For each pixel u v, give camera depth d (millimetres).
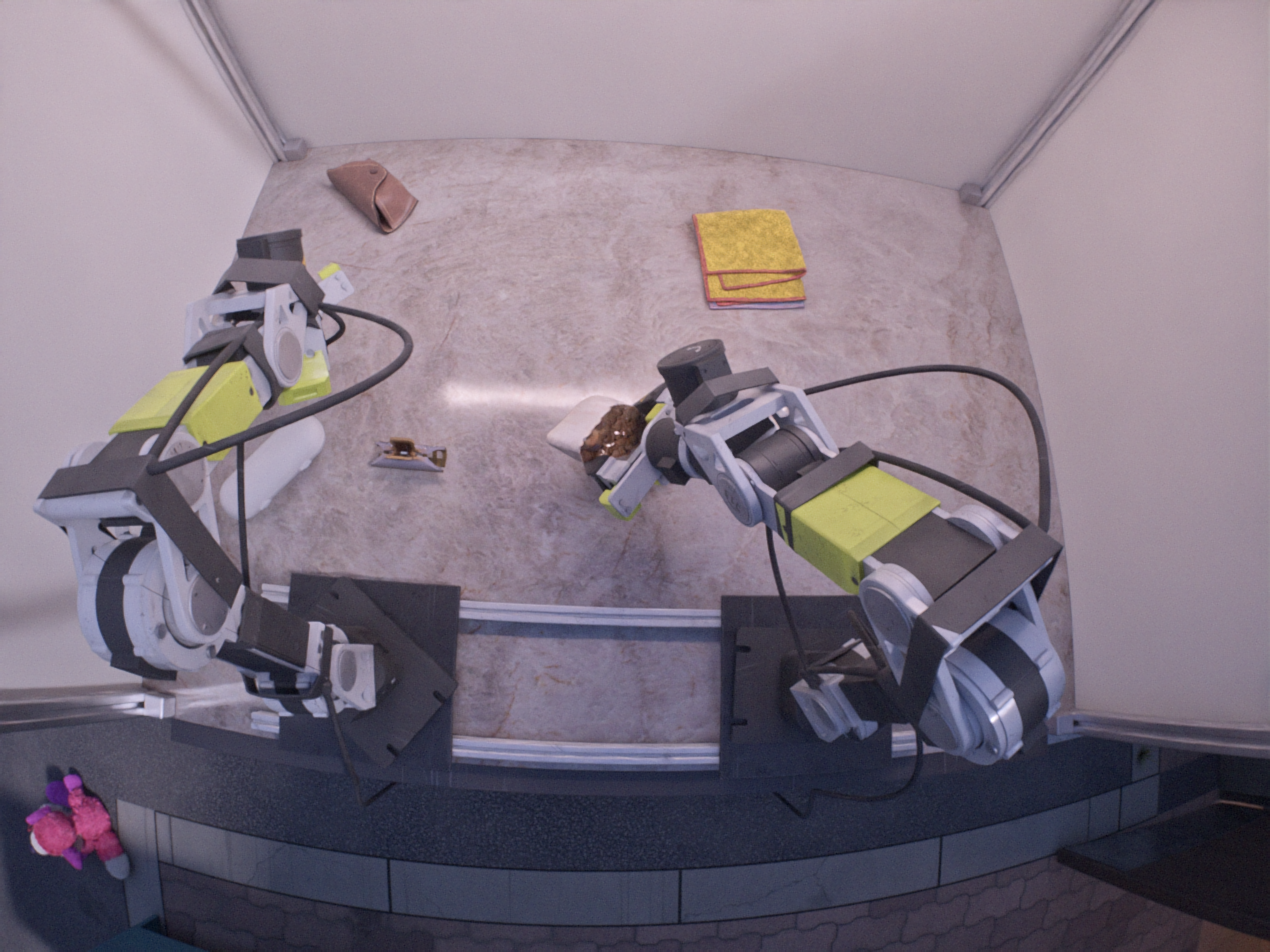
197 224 612
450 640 571
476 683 585
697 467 453
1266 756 308
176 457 223
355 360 677
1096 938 1100
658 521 649
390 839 1117
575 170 783
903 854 1179
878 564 278
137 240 506
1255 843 833
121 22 372
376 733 529
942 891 1152
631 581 628
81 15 313
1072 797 1230
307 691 395
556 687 591
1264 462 375
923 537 281
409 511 631
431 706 542
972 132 712
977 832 1199
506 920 1085
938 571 259
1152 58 435
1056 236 680
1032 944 1102
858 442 352
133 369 534
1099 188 581
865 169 826
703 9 575
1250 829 926
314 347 427
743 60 648
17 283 345
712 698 599
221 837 1065
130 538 255
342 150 774
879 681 324
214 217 645
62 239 392
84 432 462
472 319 703
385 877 1089
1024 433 720
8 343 347
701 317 726
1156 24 409
